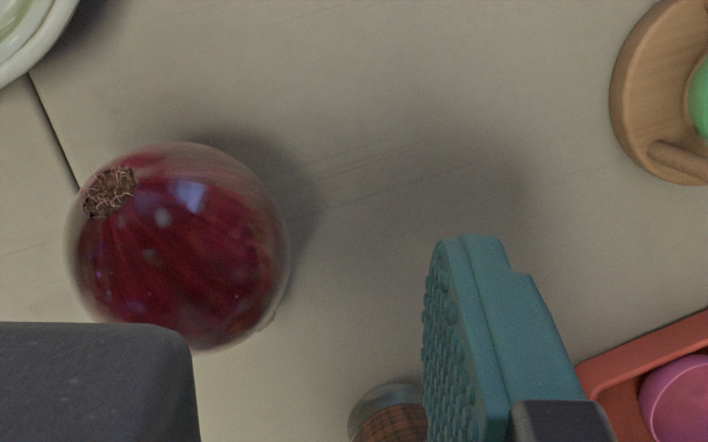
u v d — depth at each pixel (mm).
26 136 195
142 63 195
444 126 219
